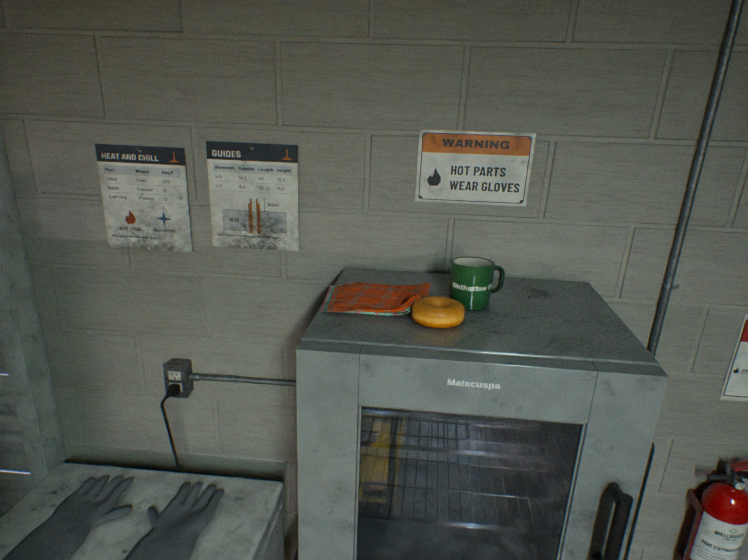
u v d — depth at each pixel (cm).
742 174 122.3
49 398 159.8
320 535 100.1
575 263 132.7
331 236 136.5
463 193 129.2
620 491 87.7
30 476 166.3
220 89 126.8
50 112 132.6
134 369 156.3
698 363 138.6
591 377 83.6
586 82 118.6
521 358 86.6
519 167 125.8
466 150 125.7
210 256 141.7
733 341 135.7
